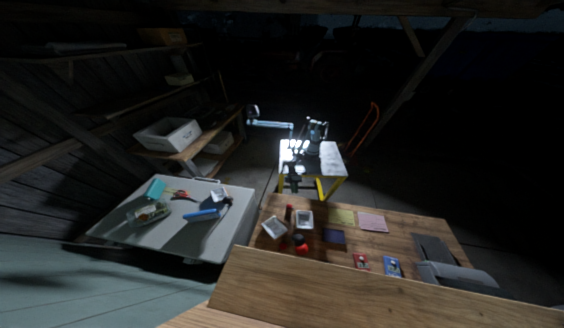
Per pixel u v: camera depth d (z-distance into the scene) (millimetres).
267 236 781
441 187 2096
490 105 4524
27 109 858
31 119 887
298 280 373
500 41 3886
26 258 518
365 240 779
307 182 2101
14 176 853
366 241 775
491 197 1990
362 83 6056
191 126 1393
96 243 1457
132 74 1316
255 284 365
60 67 867
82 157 1132
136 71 1339
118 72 1222
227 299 344
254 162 2381
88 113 995
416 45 1358
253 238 772
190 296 481
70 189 1109
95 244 1339
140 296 397
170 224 868
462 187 2106
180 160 1279
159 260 1180
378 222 850
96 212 1292
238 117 2247
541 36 3653
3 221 874
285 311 332
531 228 1684
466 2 1107
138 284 492
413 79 1559
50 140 971
